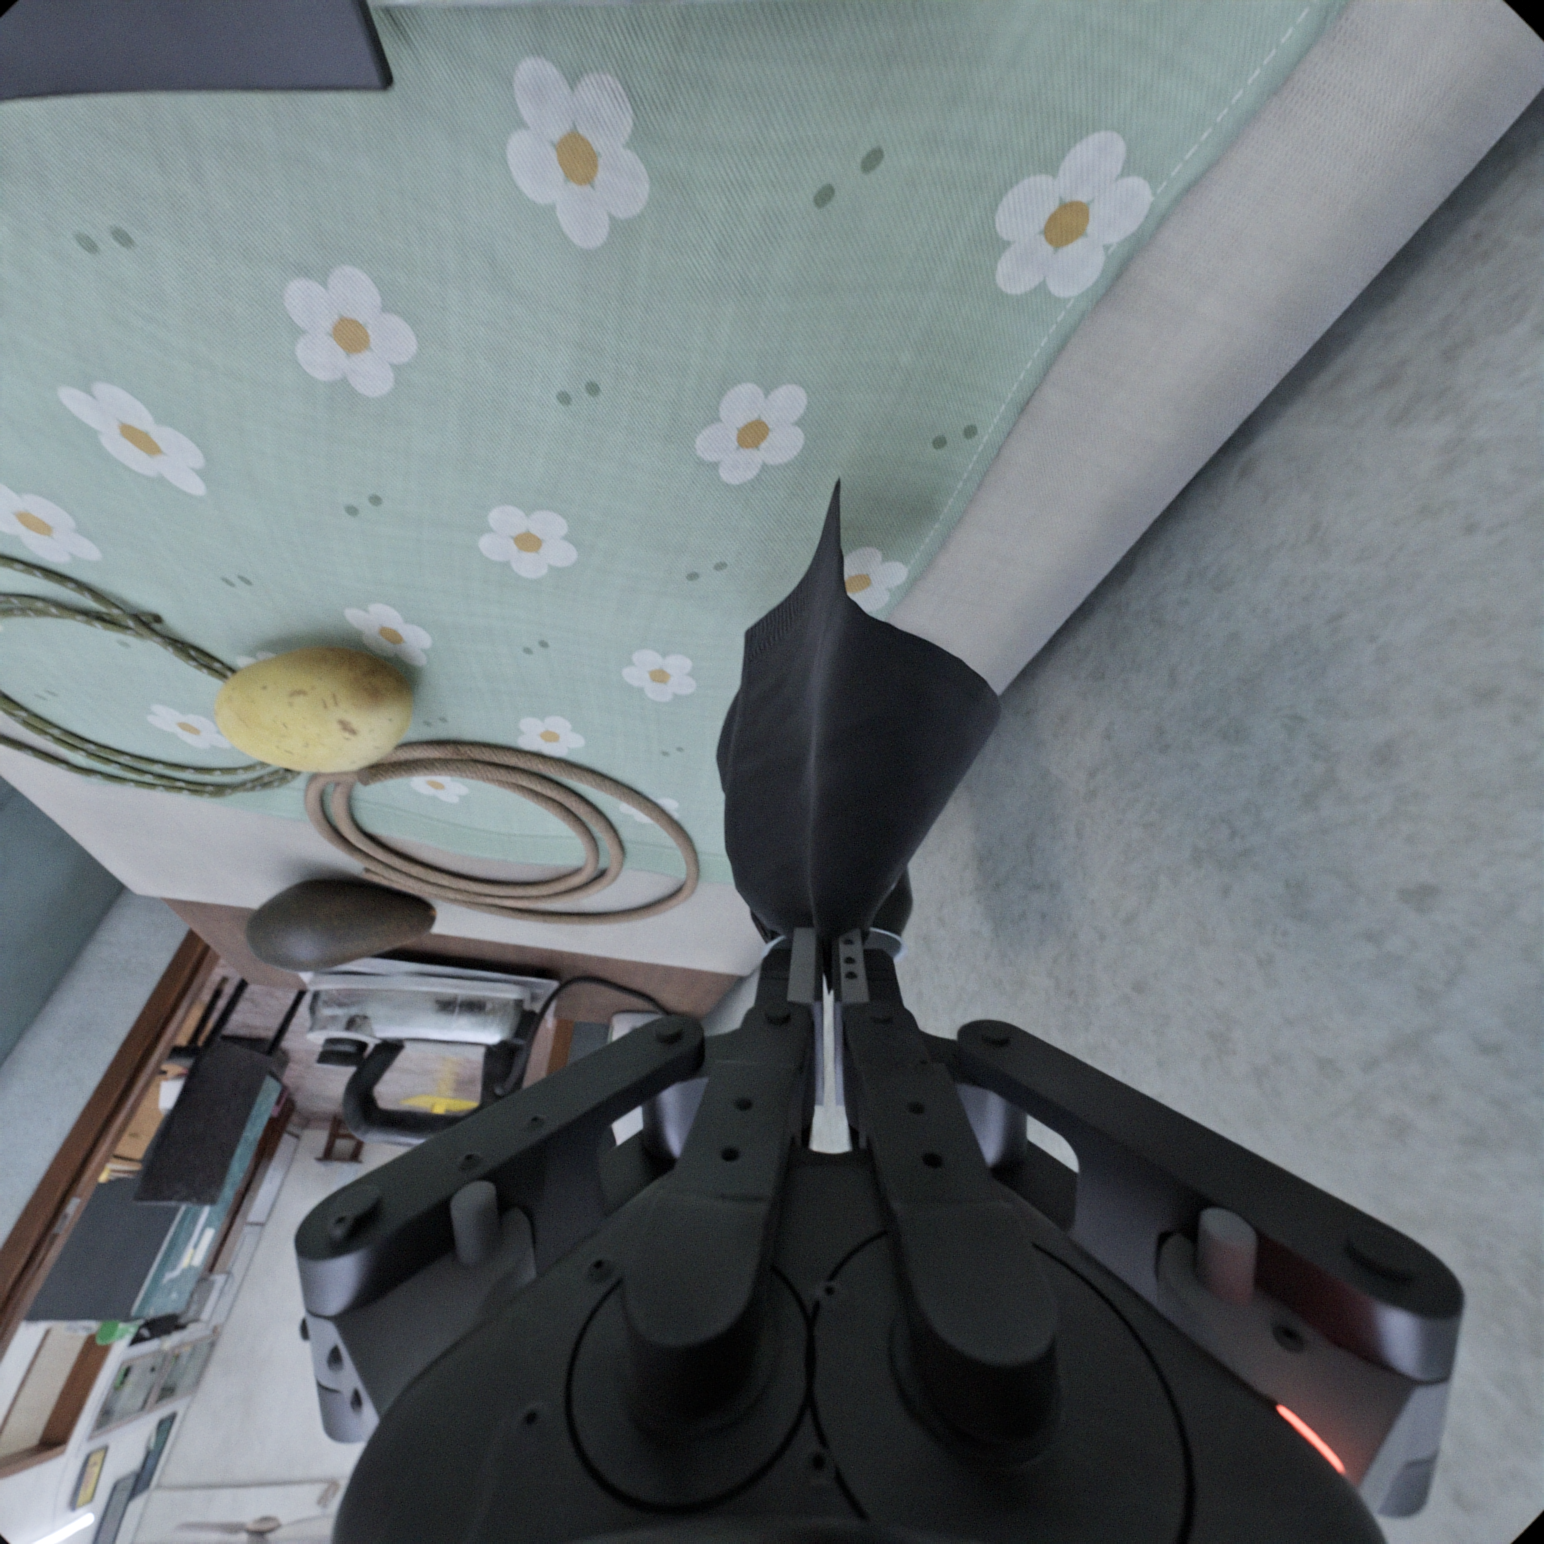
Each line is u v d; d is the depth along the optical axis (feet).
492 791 1.285
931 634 0.930
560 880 1.573
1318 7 0.460
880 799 0.506
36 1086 5.349
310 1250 0.246
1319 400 0.664
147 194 0.565
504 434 0.714
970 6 0.464
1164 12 0.464
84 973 5.810
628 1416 0.192
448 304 0.617
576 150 0.528
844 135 0.516
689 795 1.274
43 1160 5.142
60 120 0.530
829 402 0.676
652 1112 0.364
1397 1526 0.452
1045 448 0.712
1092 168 0.527
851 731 0.521
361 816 1.374
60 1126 5.265
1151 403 0.673
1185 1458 0.179
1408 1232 0.475
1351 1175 0.512
